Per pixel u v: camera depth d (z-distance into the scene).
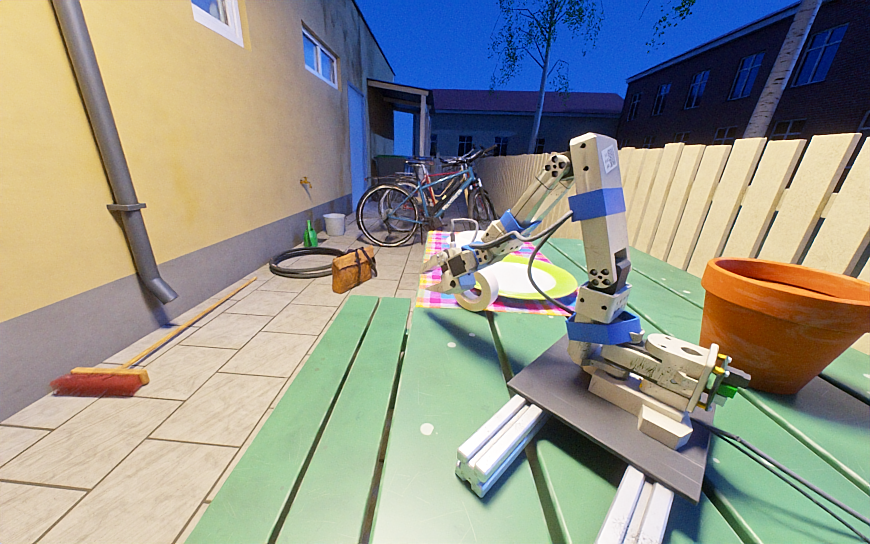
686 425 0.259
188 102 1.848
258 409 1.210
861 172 0.778
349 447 0.599
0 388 1.106
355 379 0.782
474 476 0.244
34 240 1.177
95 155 1.368
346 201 5.099
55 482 0.922
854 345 0.773
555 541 0.237
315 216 3.850
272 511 0.487
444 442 0.293
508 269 0.743
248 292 2.219
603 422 0.277
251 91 2.441
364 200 3.321
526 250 0.940
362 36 5.492
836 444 0.306
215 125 2.077
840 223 0.813
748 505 0.247
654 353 0.270
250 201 2.510
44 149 1.191
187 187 1.876
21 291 1.148
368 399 0.719
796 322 0.324
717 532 0.228
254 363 1.474
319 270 2.516
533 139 11.338
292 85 3.088
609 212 0.270
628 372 0.299
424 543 0.215
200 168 1.969
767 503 0.249
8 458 0.987
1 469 0.953
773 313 0.335
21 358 1.158
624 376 0.300
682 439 0.251
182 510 0.862
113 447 1.036
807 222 0.886
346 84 4.761
